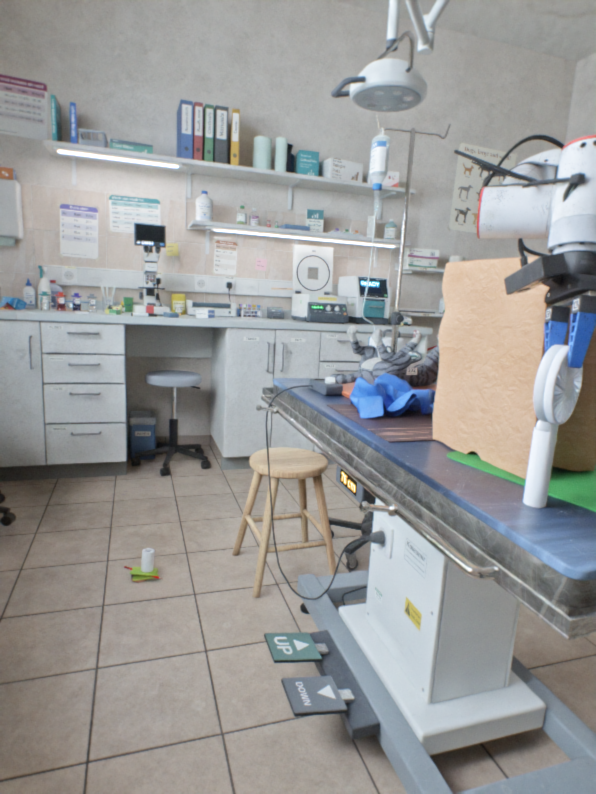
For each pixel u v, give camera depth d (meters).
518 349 0.827
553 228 0.684
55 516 2.317
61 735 1.187
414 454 0.943
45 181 2.931
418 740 1.096
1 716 1.230
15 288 2.987
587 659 1.548
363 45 3.318
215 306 3.172
